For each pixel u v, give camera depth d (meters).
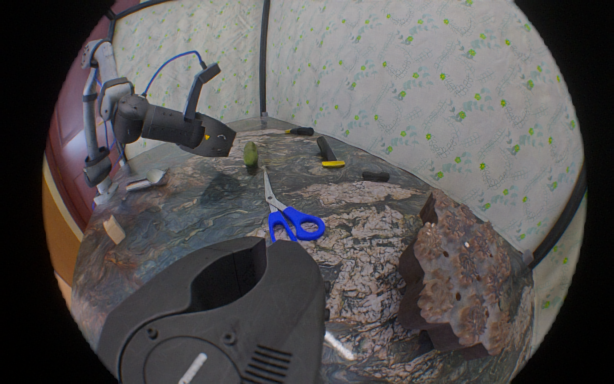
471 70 0.143
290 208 0.231
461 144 0.237
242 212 0.228
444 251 0.110
